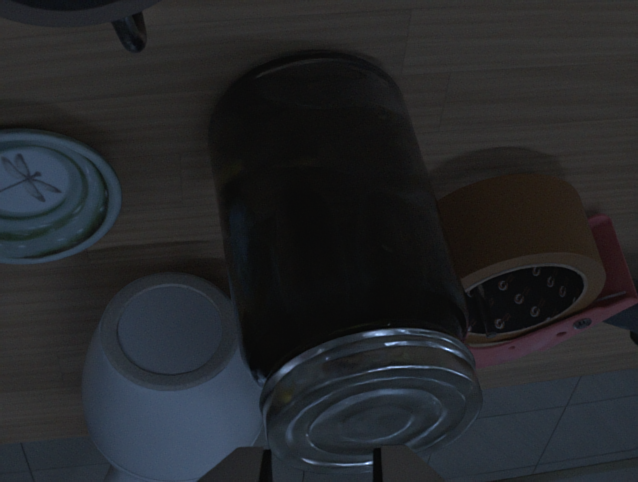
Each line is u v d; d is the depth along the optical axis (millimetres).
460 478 3011
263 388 436
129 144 541
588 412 2830
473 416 450
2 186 536
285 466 2766
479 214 569
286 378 423
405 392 427
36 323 644
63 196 549
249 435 608
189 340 570
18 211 552
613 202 646
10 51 481
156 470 592
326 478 2862
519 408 2737
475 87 550
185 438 573
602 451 3049
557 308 619
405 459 268
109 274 619
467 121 569
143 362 561
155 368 559
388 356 410
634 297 617
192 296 586
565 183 590
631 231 674
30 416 726
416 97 548
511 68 543
